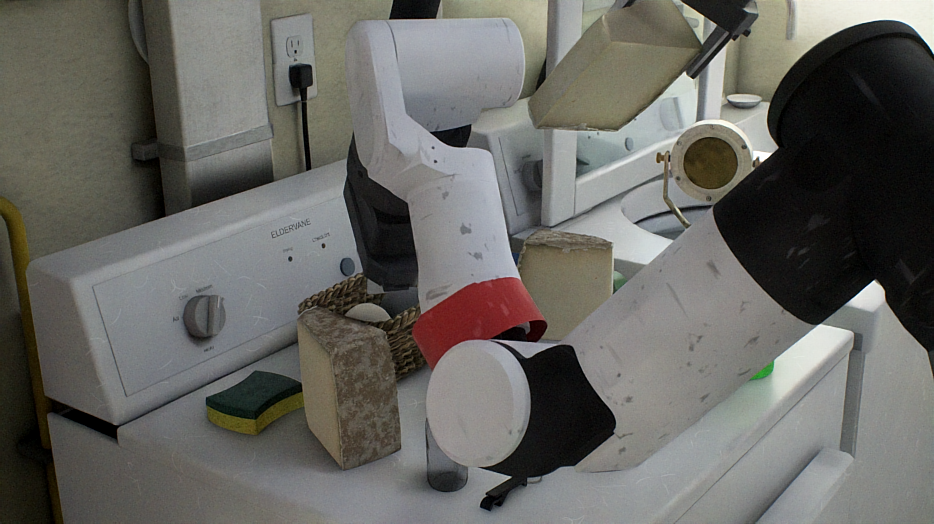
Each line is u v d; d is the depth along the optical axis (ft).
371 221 3.110
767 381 4.300
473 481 3.676
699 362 2.161
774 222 2.051
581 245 4.540
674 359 2.171
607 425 2.236
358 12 5.847
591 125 3.729
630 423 2.246
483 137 5.846
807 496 4.309
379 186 2.953
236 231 4.550
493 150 5.846
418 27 2.705
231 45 4.896
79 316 4.014
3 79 4.351
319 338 3.748
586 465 2.310
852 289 2.098
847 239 2.004
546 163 5.832
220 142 4.933
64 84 4.565
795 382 4.287
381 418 3.787
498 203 2.657
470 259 2.557
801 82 2.069
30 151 4.499
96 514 4.320
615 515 3.472
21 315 4.461
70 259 4.142
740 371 2.181
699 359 2.158
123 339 4.116
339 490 3.644
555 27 5.578
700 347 2.147
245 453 3.880
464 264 2.552
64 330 4.095
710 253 2.126
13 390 4.635
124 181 4.882
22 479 4.747
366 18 5.903
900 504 5.976
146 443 3.988
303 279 4.791
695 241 2.168
